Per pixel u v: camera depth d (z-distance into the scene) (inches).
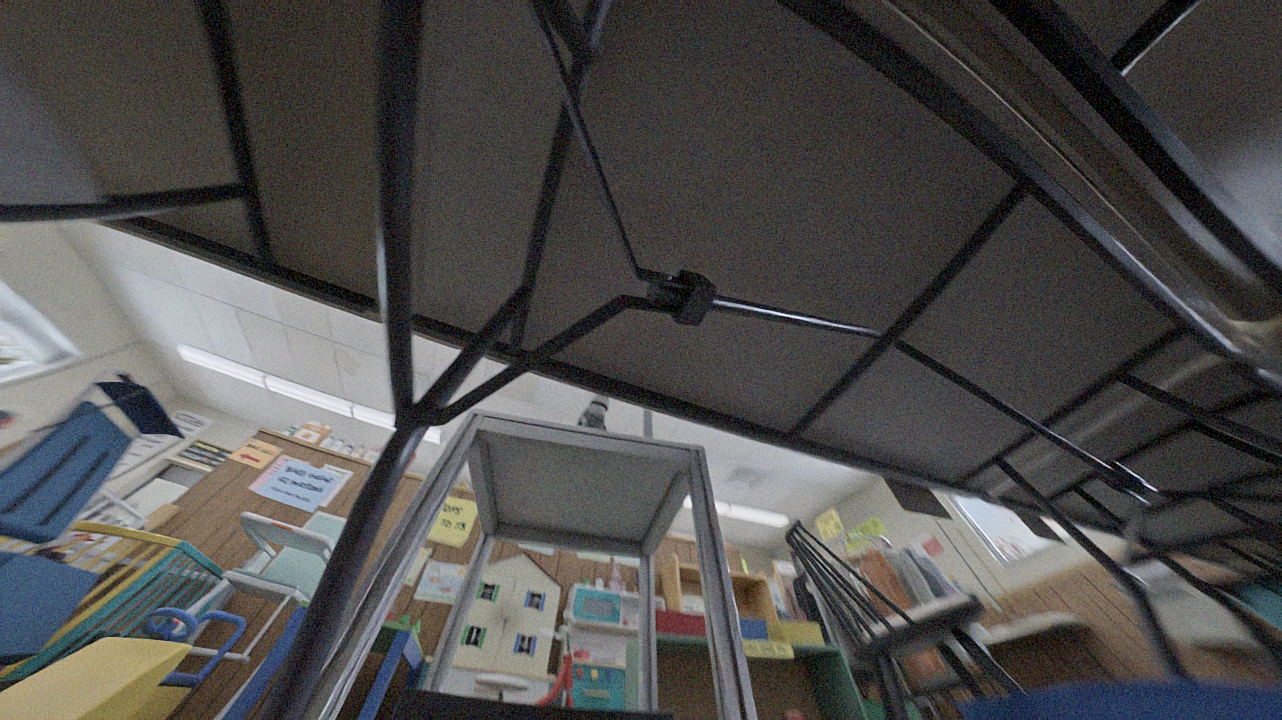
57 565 29.46
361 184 17.22
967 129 14.05
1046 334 22.58
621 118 15.60
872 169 16.64
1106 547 87.89
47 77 13.70
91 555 45.30
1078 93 13.95
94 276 104.04
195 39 12.90
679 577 93.25
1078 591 89.95
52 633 29.25
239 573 44.31
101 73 13.56
